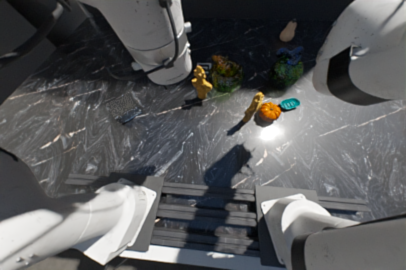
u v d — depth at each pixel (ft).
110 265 3.154
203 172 1.427
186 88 1.990
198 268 3.101
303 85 1.972
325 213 0.937
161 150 1.550
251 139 1.592
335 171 1.406
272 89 1.948
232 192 1.260
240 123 1.696
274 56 2.292
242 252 1.047
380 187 1.328
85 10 2.953
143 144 1.589
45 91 2.017
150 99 1.905
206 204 1.289
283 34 2.397
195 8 2.802
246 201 1.294
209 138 1.608
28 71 3.168
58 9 0.323
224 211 1.176
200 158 1.498
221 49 2.411
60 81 2.110
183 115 1.768
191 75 2.116
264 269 1.078
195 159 1.493
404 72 0.349
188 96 1.917
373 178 1.367
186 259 1.115
